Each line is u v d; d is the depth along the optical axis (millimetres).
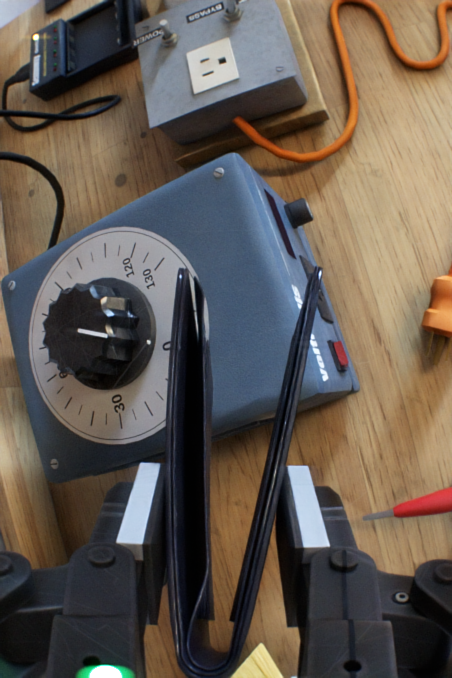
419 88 355
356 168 371
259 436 389
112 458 286
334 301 374
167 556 116
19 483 419
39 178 470
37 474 443
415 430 352
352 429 367
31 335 306
